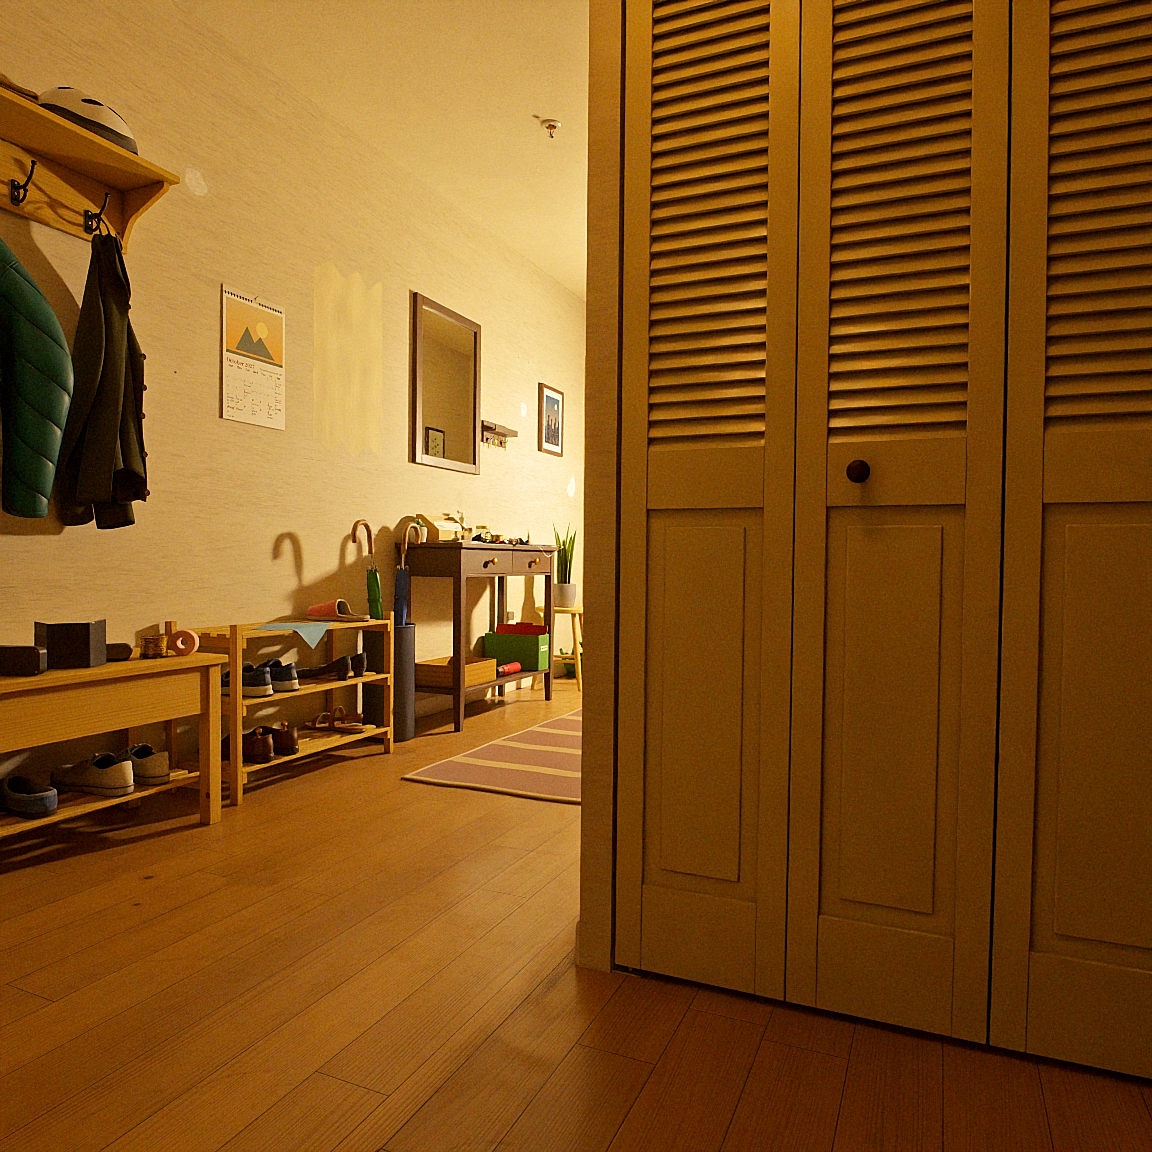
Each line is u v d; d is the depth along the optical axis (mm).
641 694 1407
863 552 1260
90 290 2152
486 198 3856
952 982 1217
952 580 1214
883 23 1237
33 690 1769
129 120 2354
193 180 2563
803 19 1275
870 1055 1198
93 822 2212
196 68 2561
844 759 1278
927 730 1228
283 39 2670
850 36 1251
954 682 1215
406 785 2623
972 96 1181
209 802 2203
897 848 1248
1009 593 1175
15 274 1884
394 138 3307
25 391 1922
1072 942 1158
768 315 1307
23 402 1927
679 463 1372
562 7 2506
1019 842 1176
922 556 1226
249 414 2789
